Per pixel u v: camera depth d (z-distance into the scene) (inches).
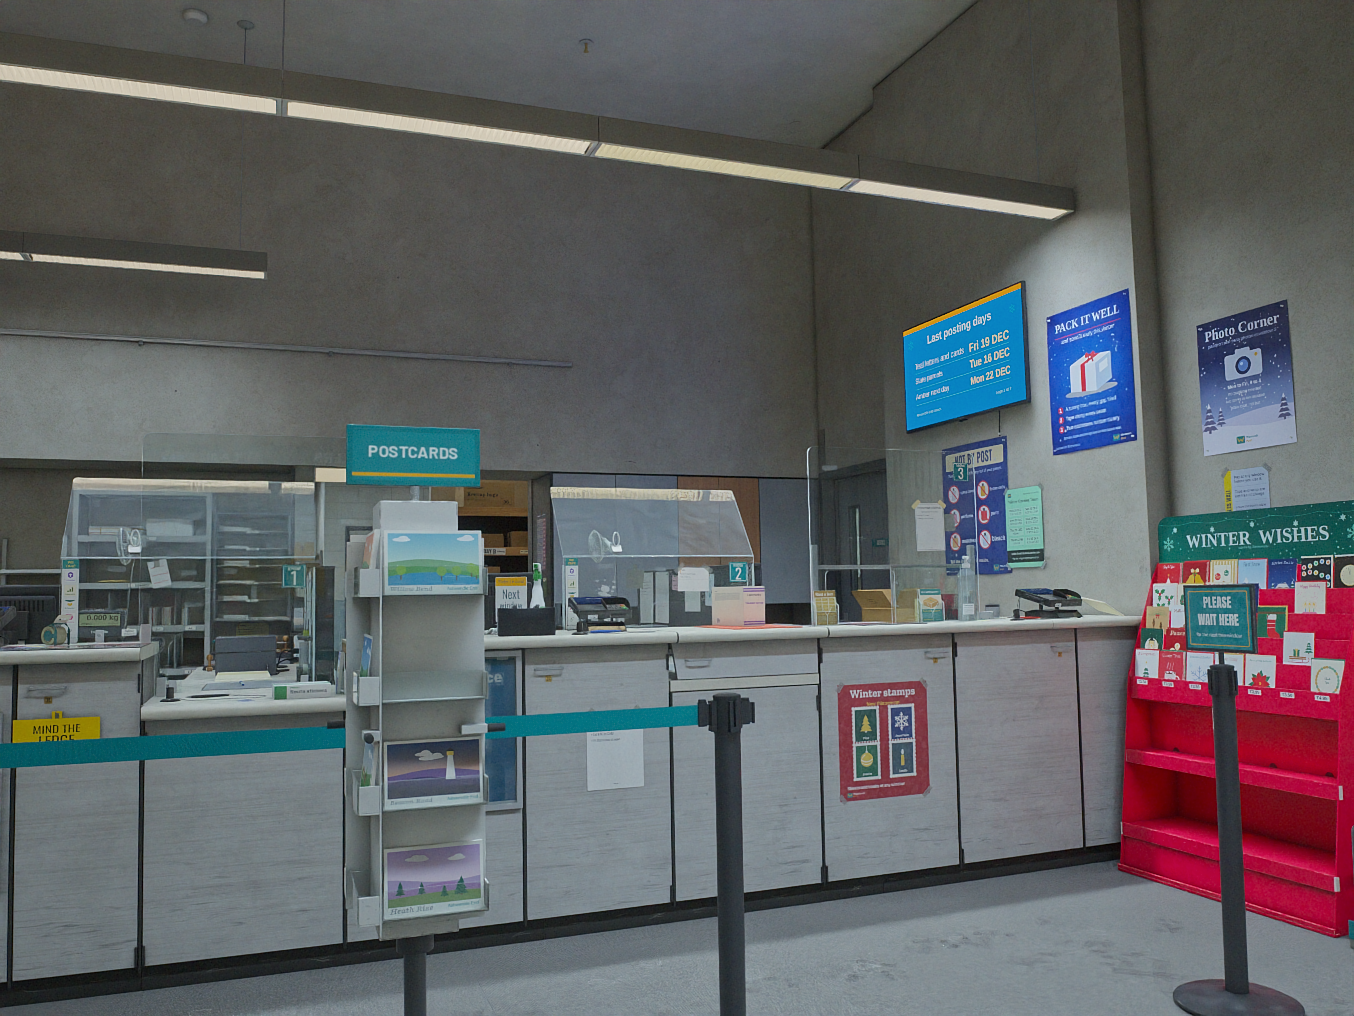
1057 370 207.00
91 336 243.22
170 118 253.54
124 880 127.51
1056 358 207.29
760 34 245.76
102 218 246.43
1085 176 200.22
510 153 283.51
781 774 159.86
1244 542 168.02
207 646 248.22
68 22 233.29
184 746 82.04
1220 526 172.42
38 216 241.59
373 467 67.77
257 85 149.85
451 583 65.80
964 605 176.24
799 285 311.96
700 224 302.01
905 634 166.36
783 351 308.25
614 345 289.70
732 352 302.33
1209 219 179.68
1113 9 193.46
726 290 303.25
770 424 304.80
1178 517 180.62
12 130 240.99
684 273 298.96
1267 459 168.63
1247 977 117.21
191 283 252.36
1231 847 118.21
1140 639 181.52
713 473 297.16
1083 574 199.81
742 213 307.13
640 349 292.33
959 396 231.80
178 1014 121.14
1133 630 186.44
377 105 155.76
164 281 250.23
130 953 127.07
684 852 153.37
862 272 287.53
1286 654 154.74
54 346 240.71
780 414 306.22
